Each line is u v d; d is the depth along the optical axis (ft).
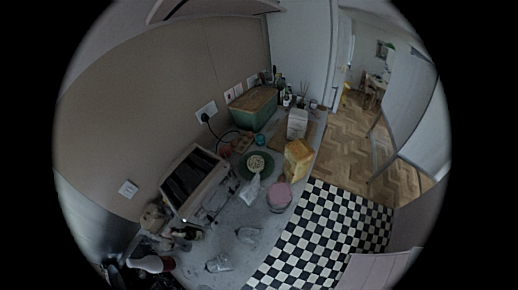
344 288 1.131
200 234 1.333
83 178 0.495
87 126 0.527
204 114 2.100
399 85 2.014
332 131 6.304
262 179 1.922
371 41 5.054
